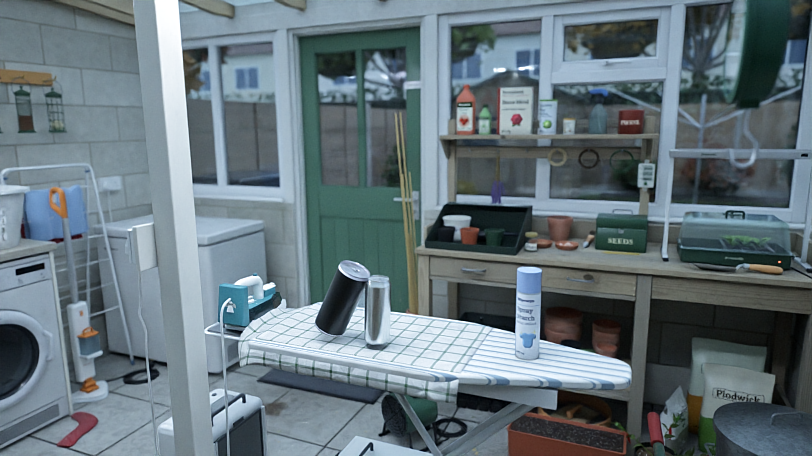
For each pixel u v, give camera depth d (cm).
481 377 121.7
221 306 153.1
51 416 266.3
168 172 127.8
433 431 245.7
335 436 255.1
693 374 250.7
